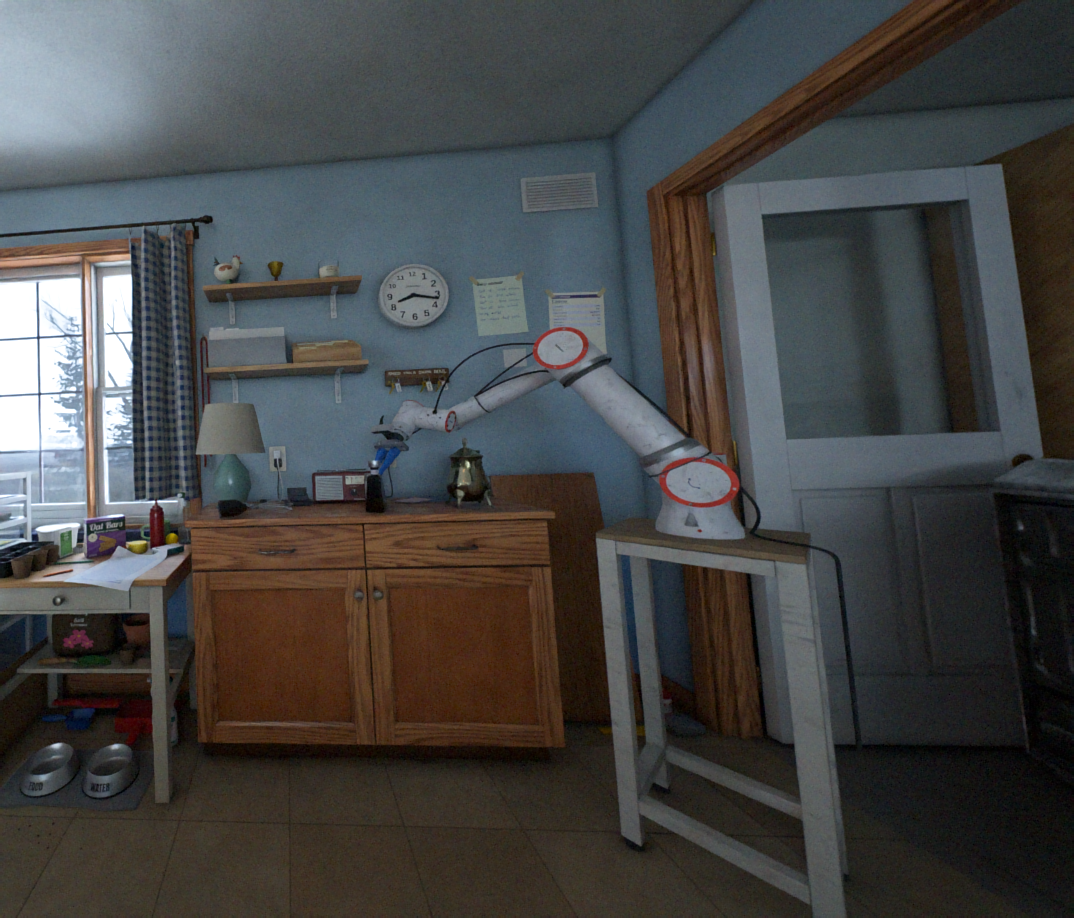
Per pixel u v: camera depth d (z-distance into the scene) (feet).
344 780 4.002
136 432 5.511
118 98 4.589
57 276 6.283
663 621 5.054
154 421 5.314
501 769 4.063
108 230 5.946
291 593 4.172
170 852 3.348
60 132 5.038
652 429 3.026
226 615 4.210
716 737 4.380
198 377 5.743
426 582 4.052
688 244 4.662
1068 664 3.559
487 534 4.031
